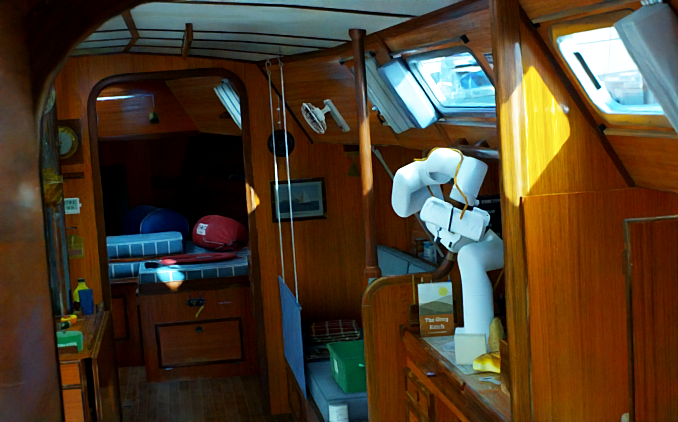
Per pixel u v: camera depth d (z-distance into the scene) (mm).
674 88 1840
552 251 2565
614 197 2575
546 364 2585
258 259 6333
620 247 2586
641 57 1872
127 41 5326
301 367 5435
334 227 6383
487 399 3160
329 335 6000
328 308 6415
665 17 1823
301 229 6360
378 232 6418
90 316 5577
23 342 775
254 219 6313
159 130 7842
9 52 814
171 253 7863
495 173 4153
